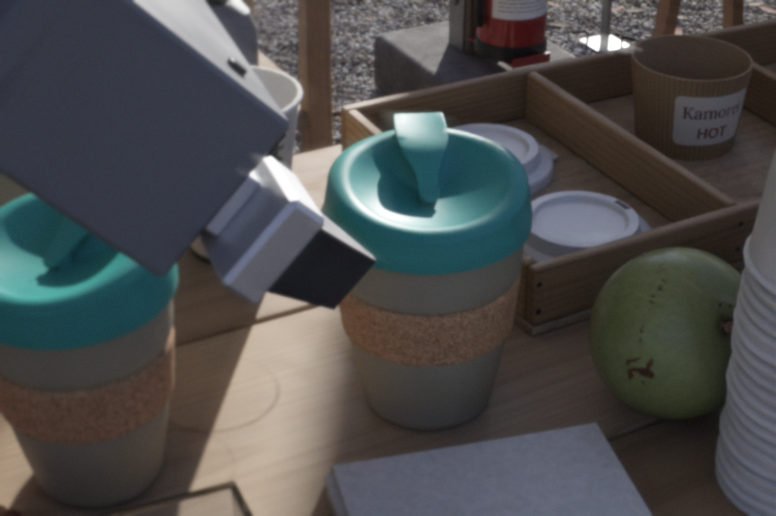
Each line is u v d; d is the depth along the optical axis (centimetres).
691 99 86.6
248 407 63.7
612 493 57.8
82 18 29.7
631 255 72.8
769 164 89.6
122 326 51.2
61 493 55.4
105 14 30.0
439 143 61.7
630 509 57.0
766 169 88.9
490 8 278.8
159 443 57.0
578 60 93.9
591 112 86.4
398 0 360.0
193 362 66.5
